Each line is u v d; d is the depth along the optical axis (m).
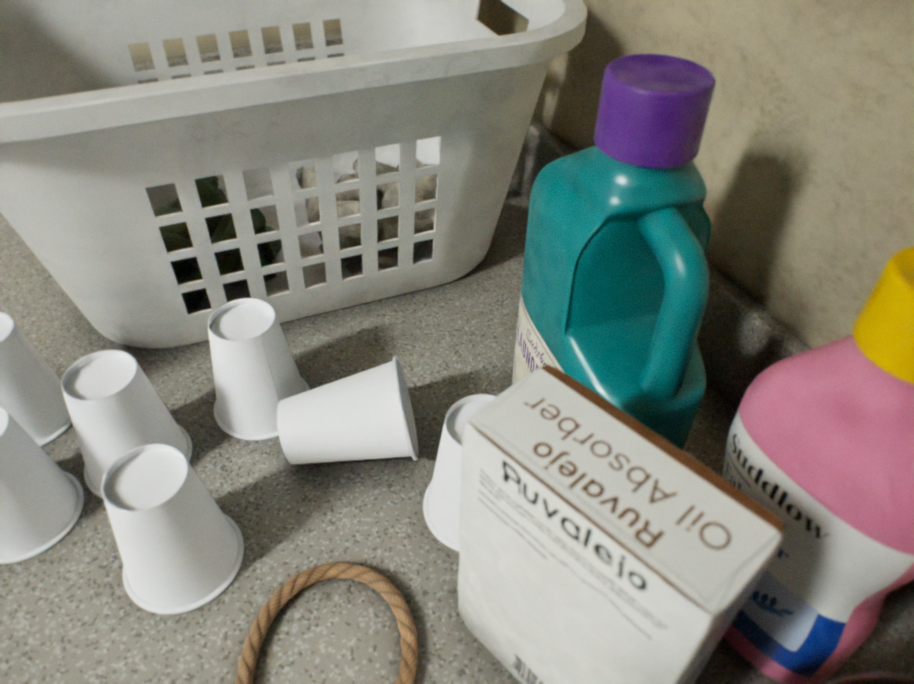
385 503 0.497
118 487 0.402
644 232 0.381
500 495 0.312
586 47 0.651
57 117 0.409
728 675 0.408
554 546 0.297
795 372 0.323
